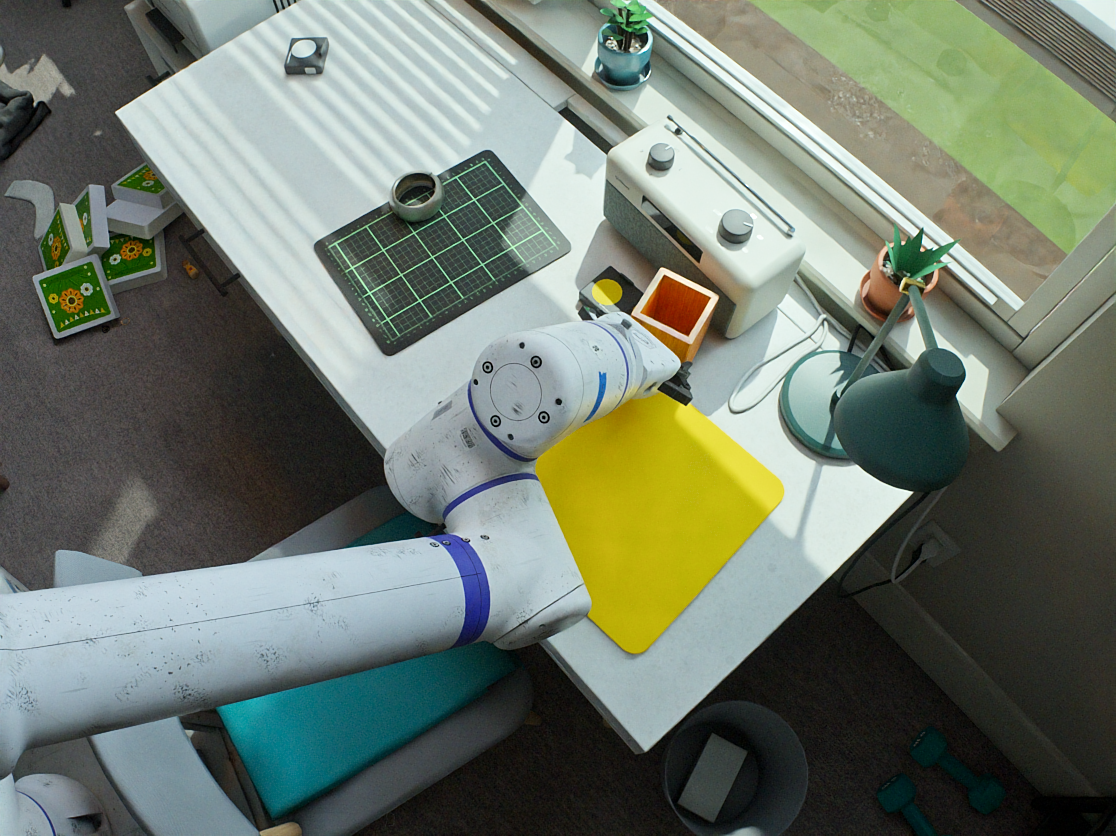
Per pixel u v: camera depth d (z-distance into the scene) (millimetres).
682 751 1612
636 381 861
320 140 1250
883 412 693
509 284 1149
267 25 1349
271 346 1946
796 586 998
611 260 1169
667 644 971
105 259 1995
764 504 1033
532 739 1623
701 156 1060
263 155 1239
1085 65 656
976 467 1148
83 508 1791
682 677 957
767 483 1043
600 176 1224
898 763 1604
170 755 950
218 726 1466
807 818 1566
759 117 1177
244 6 1338
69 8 2409
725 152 1192
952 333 1083
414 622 651
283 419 1876
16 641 454
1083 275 902
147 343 1949
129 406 1886
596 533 1018
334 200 1206
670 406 1082
